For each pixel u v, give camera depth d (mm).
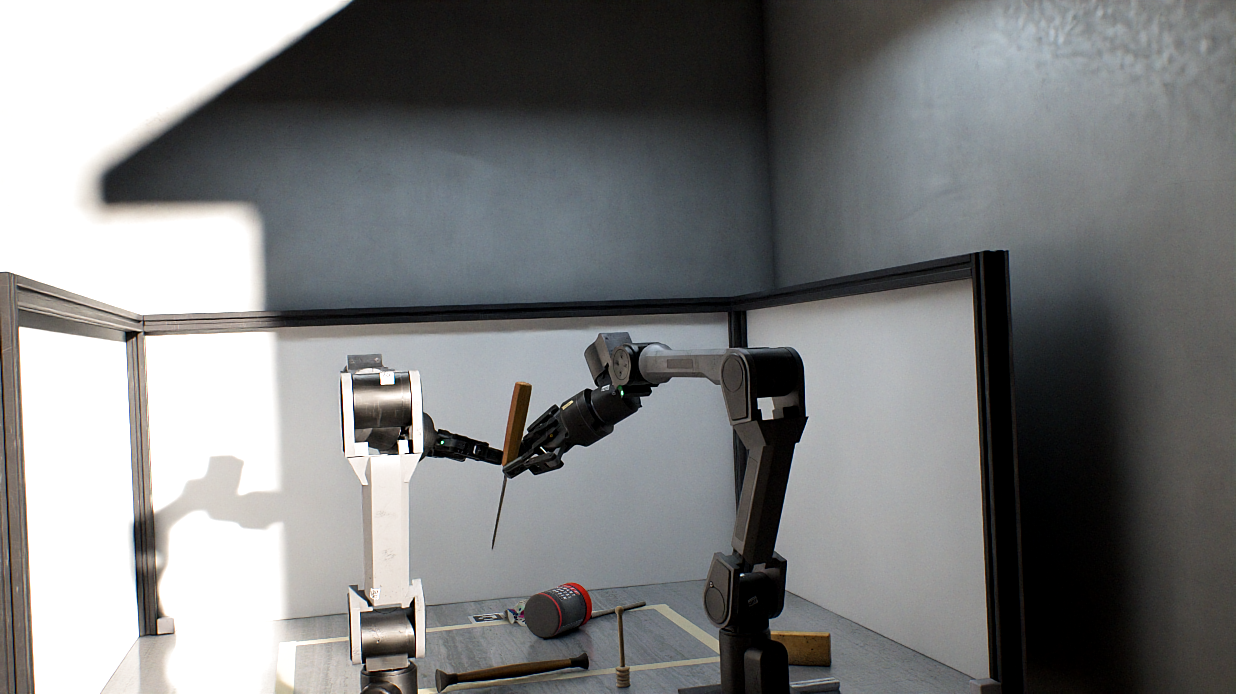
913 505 1686
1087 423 1468
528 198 2278
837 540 1942
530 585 2223
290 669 1749
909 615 1712
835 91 2106
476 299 2249
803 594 2091
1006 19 1596
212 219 2122
